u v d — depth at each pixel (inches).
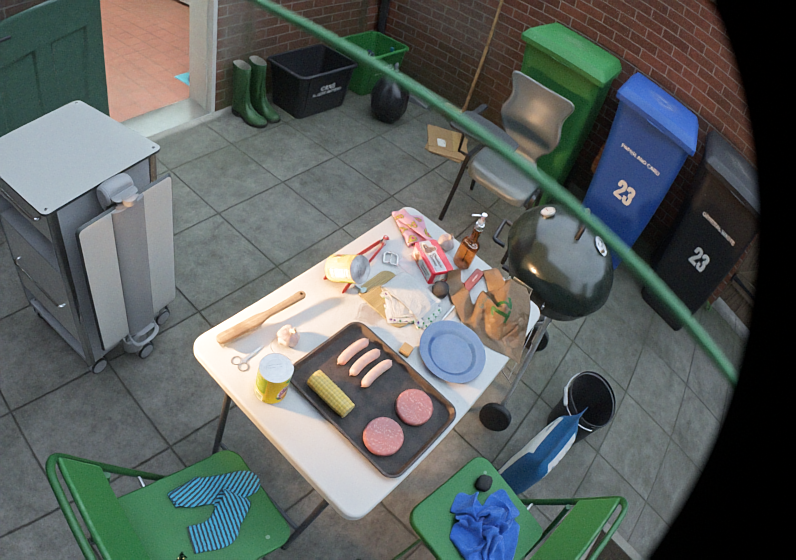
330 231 101.38
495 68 125.72
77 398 73.92
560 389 71.14
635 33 81.76
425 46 143.90
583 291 49.87
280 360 42.79
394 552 54.83
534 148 90.73
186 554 42.13
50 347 80.62
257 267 94.28
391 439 39.89
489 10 118.60
